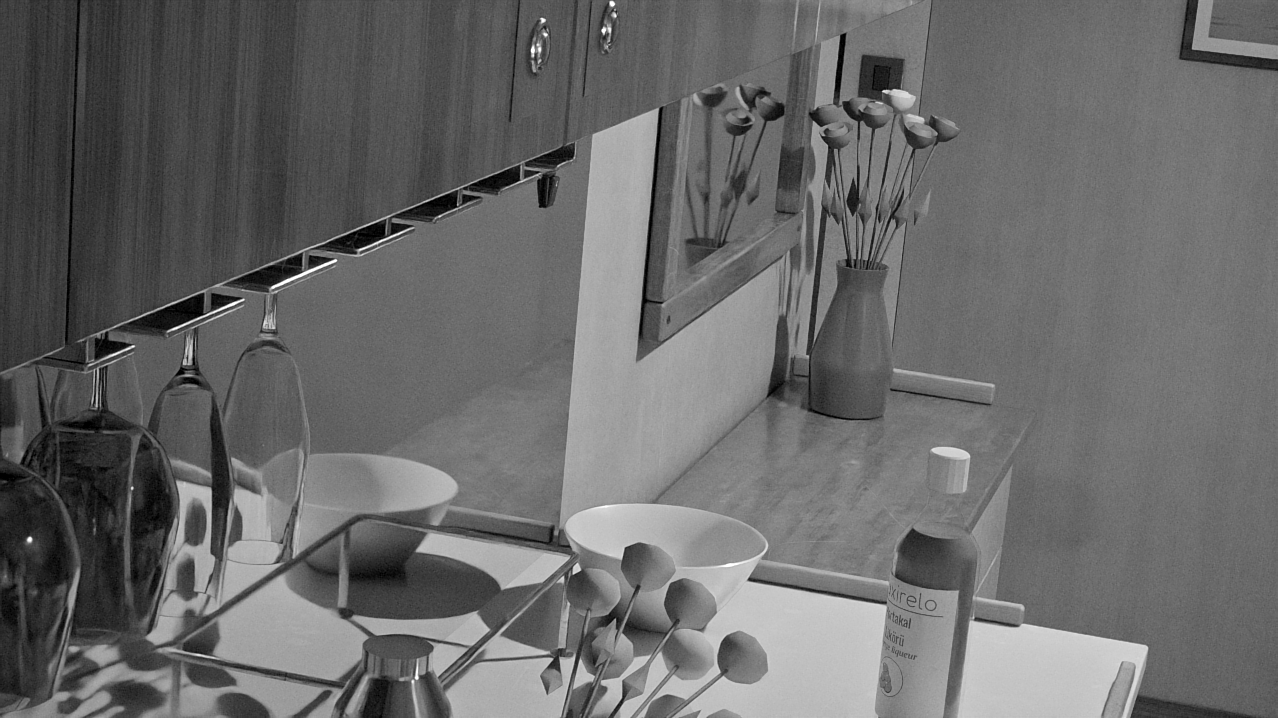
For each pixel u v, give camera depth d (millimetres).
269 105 983
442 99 1167
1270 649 4707
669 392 2987
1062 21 4580
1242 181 4550
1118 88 4577
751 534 2429
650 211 2784
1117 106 4584
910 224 4733
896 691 2110
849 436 3340
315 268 1117
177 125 909
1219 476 4668
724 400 3272
